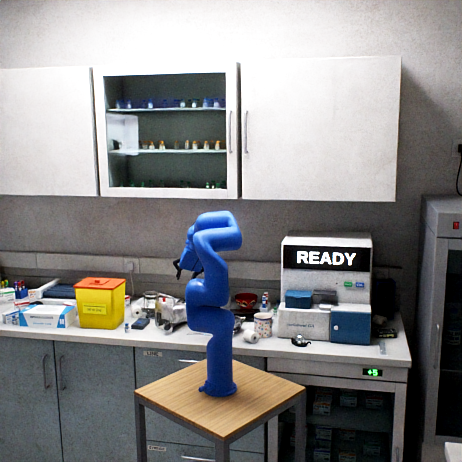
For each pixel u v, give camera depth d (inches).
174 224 117.99
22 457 109.21
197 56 109.96
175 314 101.55
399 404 90.75
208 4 107.53
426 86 102.20
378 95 92.03
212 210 115.60
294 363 93.21
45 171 107.61
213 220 80.14
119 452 104.16
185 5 108.49
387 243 109.34
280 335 97.36
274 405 76.49
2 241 127.72
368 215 109.04
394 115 92.12
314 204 110.86
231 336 78.89
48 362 103.53
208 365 79.62
